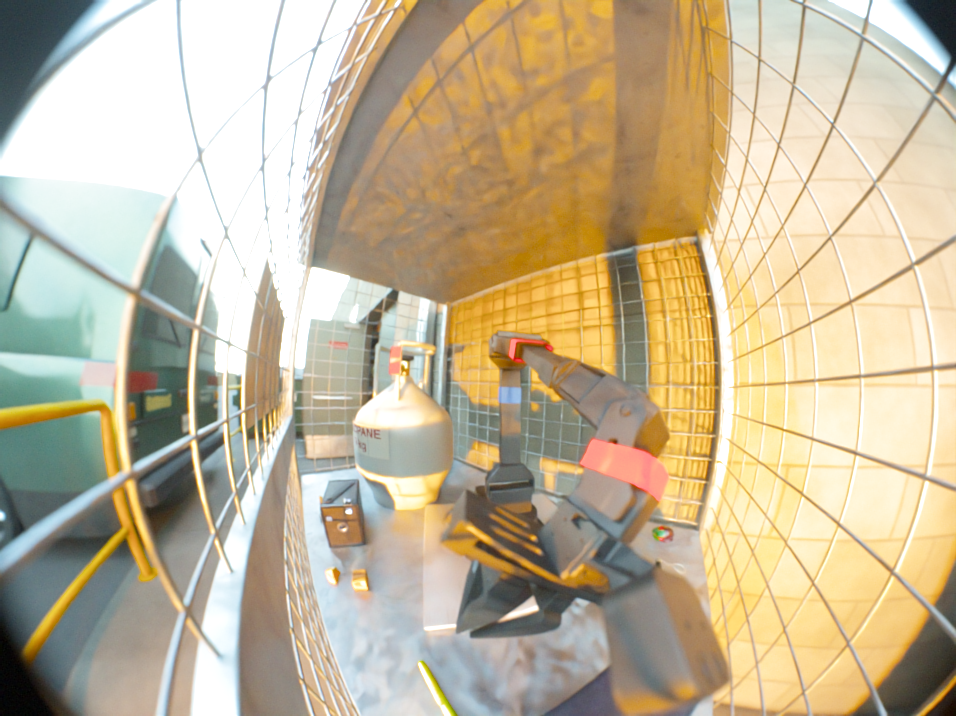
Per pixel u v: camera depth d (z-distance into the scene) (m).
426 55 0.092
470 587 0.116
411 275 0.761
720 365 0.353
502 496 0.388
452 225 0.489
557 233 0.508
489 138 0.240
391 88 0.130
